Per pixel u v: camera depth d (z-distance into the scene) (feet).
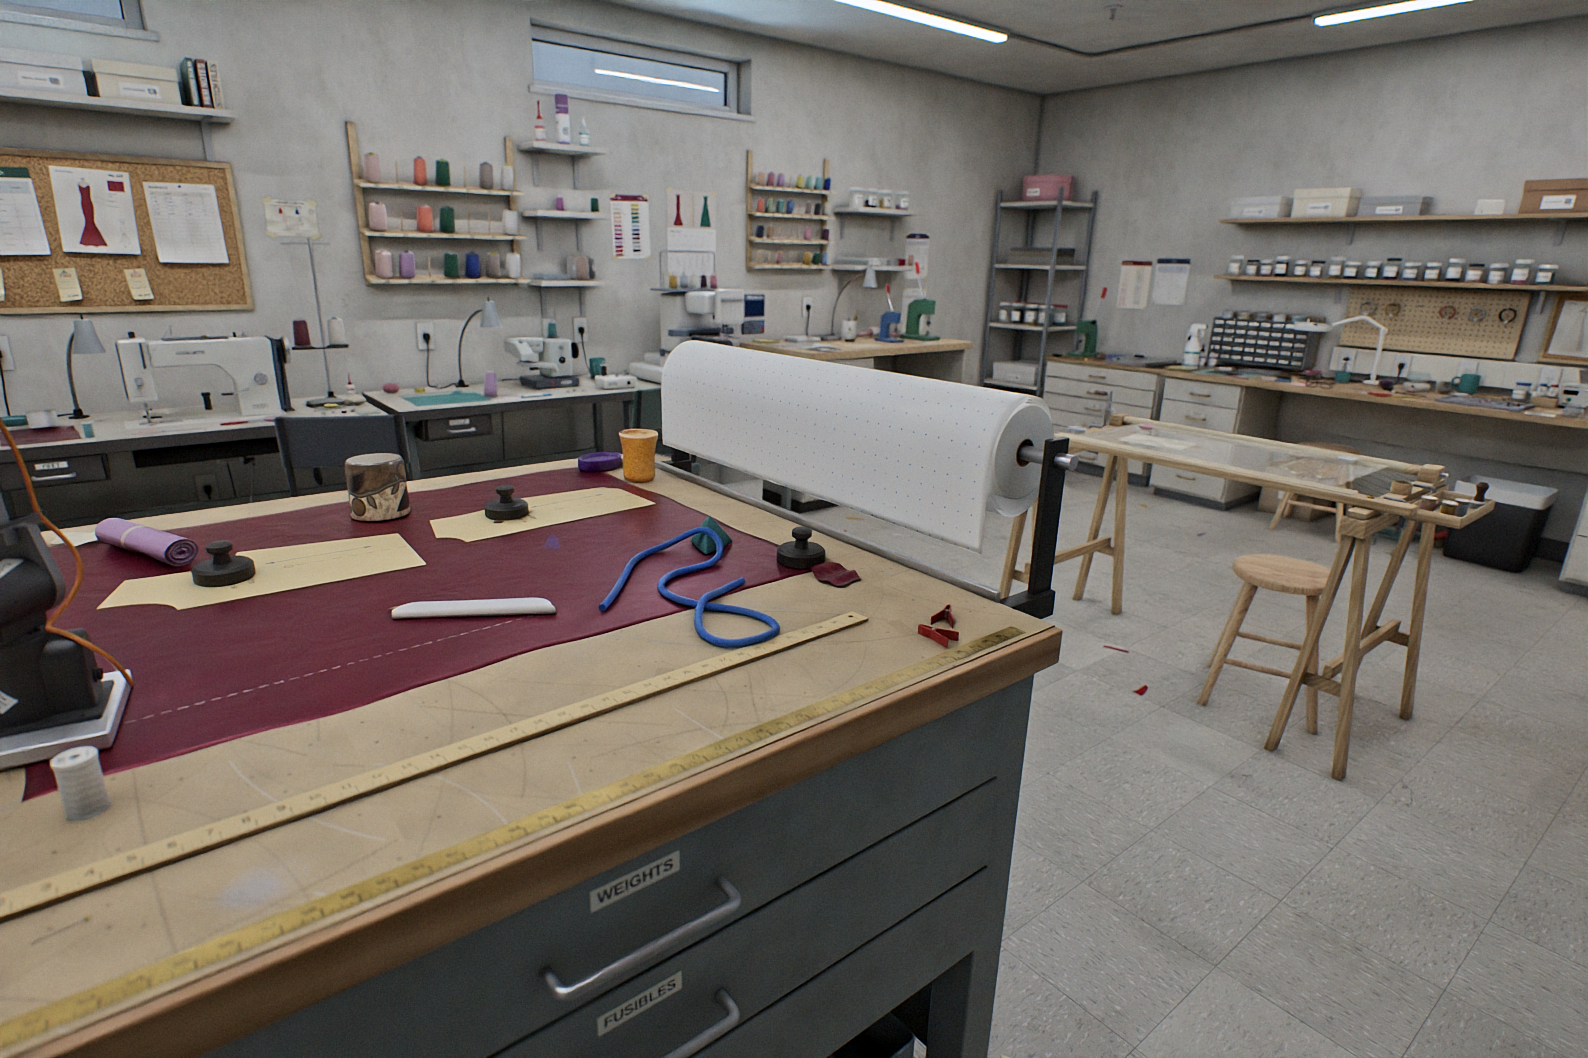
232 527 4.693
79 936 1.923
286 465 8.873
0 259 9.347
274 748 2.654
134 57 9.642
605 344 14.109
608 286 13.886
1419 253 14.342
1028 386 19.288
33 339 9.707
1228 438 9.583
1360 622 7.419
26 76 8.723
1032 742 8.212
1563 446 13.173
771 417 5.151
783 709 2.944
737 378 5.420
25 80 8.726
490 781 2.513
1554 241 12.993
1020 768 3.859
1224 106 16.320
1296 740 8.342
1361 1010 5.332
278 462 11.557
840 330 17.232
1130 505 16.240
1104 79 17.445
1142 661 9.921
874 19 13.369
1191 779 7.677
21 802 2.376
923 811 3.348
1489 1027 5.232
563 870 2.297
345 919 1.993
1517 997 5.452
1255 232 16.274
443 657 3.259
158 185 10.018
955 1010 4.193
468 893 2.130
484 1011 2.275
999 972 5.559
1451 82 13.636
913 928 3.520
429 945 2.098
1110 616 11.156
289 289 11.135
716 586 4.007
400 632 3.465
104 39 9.452
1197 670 9.730
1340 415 15.493
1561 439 13.177
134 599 3.716
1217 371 15.949
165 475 10.803
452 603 3.670
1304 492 7.584
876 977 3.437
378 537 4.568
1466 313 13.910
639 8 13.035
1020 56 15.613
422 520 4.885
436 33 11.450
